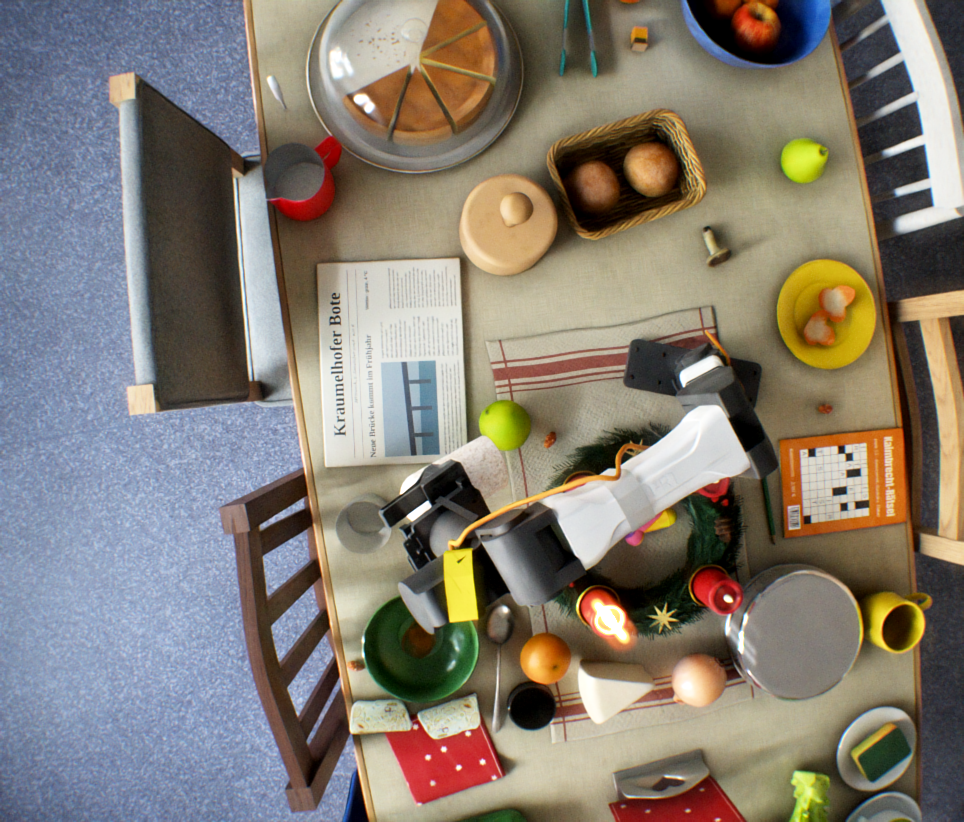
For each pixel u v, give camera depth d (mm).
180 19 1860
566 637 1196
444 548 833
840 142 1215
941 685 2023
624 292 1195
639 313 1197
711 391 753
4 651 1856
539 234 1094
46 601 1862
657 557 1203
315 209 1112
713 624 1211
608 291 1193
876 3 1979
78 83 1846
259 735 1903
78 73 1845
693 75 1197
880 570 1231
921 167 1993
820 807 1164
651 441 1149
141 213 975
